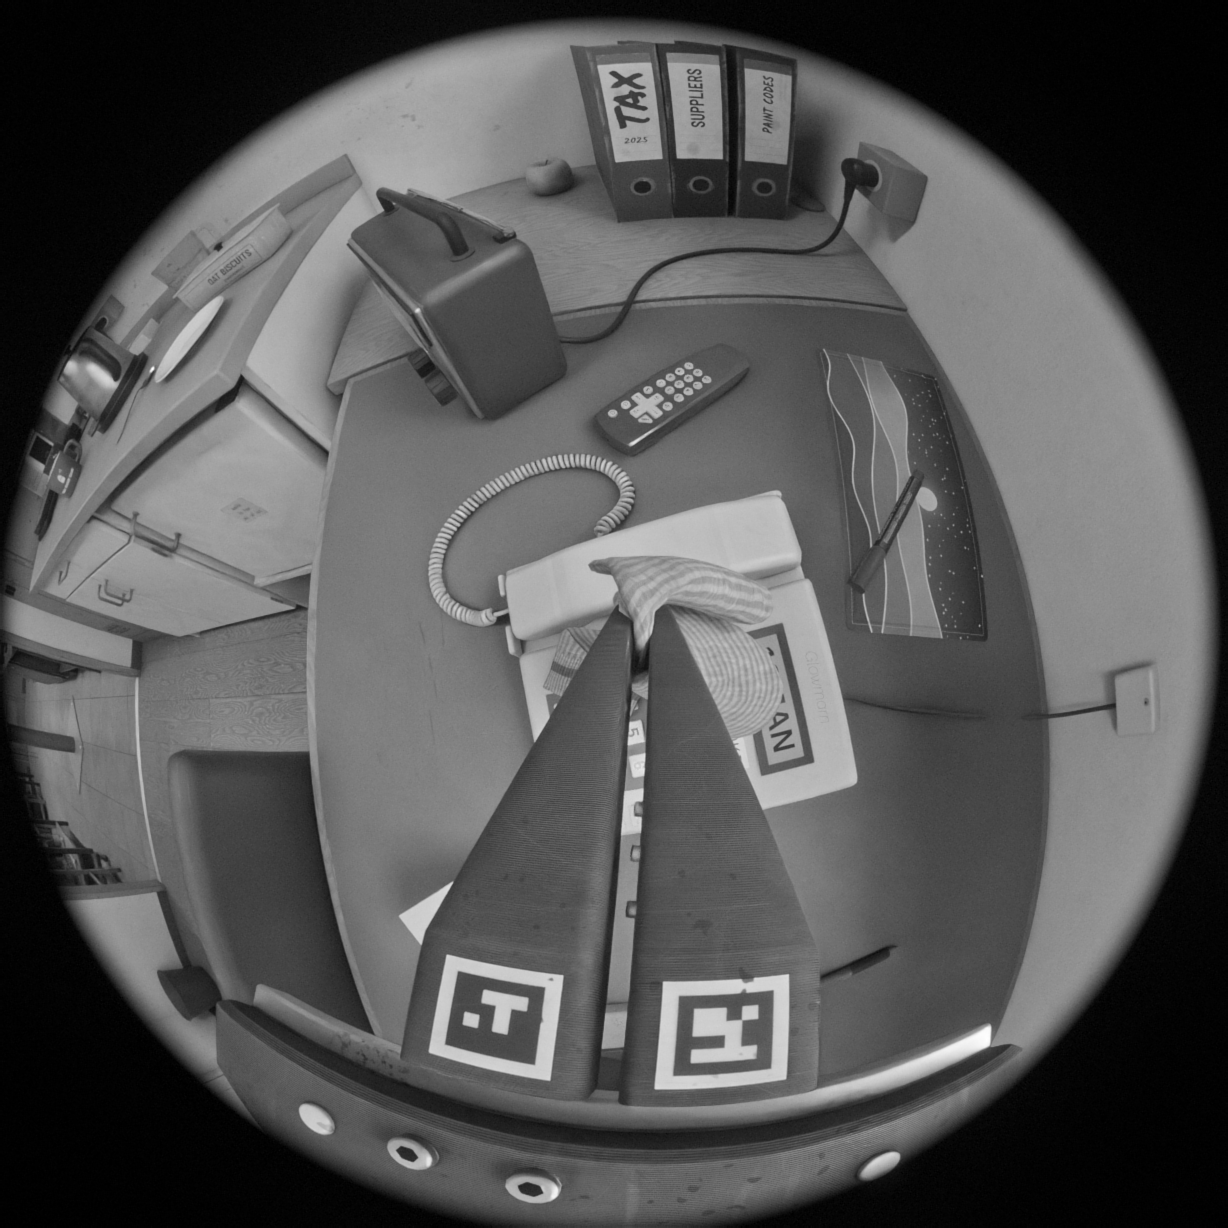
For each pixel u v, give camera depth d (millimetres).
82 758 1369
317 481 608
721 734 78
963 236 217
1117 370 116
